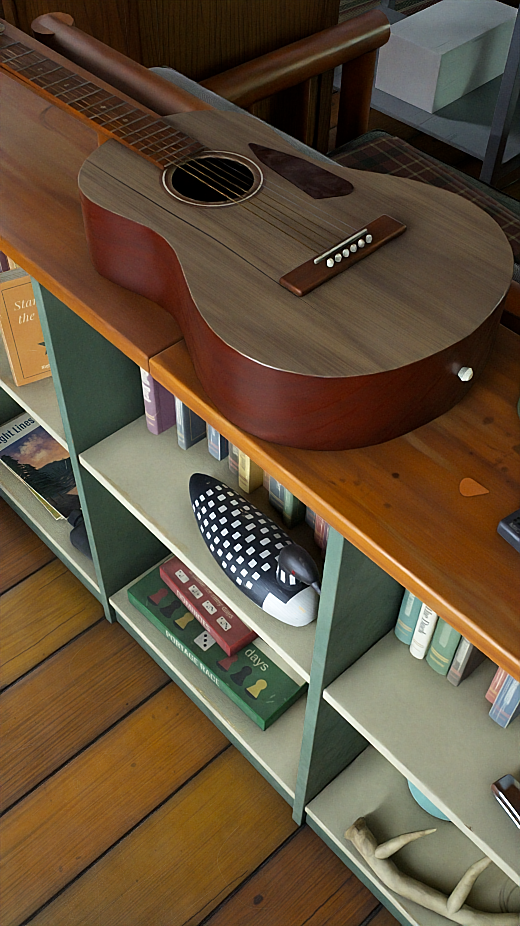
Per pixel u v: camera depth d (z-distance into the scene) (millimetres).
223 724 1496
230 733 1493
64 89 1027
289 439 811
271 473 822
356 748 1382
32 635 1648
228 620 1475
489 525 765
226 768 1492
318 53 1805
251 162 953
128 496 1250
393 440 827
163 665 1587
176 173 1071
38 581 1723
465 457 815
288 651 1098
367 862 1298
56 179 1097
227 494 1190
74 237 1021
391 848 1277
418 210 901
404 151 1920
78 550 1662
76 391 1217
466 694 1064
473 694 1065
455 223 888
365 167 1877
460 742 1026
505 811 976
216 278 826
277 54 1766
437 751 1019
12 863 1392
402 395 784
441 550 748
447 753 1017
